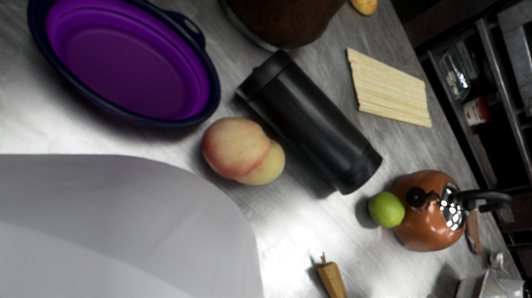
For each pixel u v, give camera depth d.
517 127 2.120
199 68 0.317
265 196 0.403
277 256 0.414
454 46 2.208
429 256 0.731
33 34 0.214
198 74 0.318
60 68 0.224
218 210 0.083
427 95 0.757
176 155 0.321
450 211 0.606
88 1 0.247
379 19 0.614
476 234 0.931
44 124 0.243
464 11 1.671
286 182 0.430
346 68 0.534
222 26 0.363
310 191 0.463
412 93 0.689
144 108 0.297
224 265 0.053
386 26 0.632
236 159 0.316
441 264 0.775
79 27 0.257
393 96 0.632
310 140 0.395
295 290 0.435
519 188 2.565
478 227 0.973
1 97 0.224
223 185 0.360
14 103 0.230
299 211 0.446
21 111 0.232
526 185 2.524
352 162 0.431
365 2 0.545
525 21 1.628
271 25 0.357
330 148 0.409
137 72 0.293
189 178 0.094
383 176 0.606
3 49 0.225
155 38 0.296
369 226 0.567
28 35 0.236
